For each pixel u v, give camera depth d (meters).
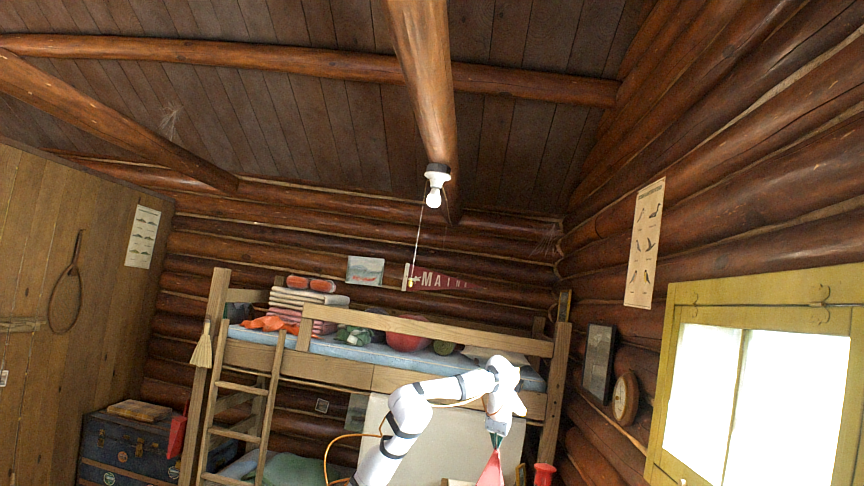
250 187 3.969
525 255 3.710
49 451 2.917
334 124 3.329
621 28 2.367
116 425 3.154
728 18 1.390
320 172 3.817
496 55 2.641
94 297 3.224
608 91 2.558
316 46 2.800
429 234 3.789
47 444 2.898
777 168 0.996
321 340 2.861
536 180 3.444
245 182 3.994
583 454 2.204
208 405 2.684
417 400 1.287
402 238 3.820
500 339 2.654
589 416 2.248
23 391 2.591
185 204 4.002
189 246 3.954
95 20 2.872
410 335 2.855
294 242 3.890
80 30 2.958
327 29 2.688
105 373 3.413
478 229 3.777
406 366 2.730
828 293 0.744
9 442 2.593
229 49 2.791
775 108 1.032
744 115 1.253
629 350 1.867
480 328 3.587
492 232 3.772
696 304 1.248
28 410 2.730
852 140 0.764
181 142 3.803
